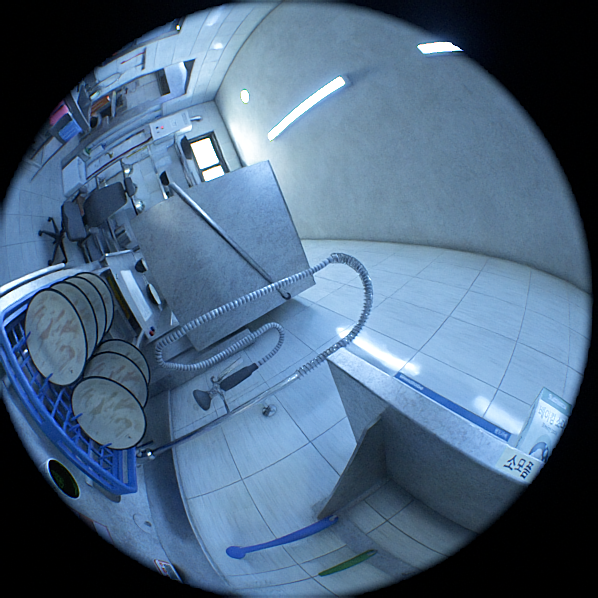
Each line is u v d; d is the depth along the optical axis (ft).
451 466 0.417
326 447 1.498
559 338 0.791
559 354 0.688
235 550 0.624
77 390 1.017
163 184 7.658
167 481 1.369
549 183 0.712
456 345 1.788
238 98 6.277
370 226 5.242
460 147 2.143
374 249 4.886
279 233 3.071
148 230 2.305
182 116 7.015
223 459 1.633
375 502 0.924
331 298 3.615
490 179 1.992
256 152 7.837
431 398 0.817
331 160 5.012
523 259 2.036
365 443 0.748
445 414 0.507
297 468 1.398
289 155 6.294
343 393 1.004
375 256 4.501
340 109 3.655
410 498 0.829
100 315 1.595
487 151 1.697
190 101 6.878
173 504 1.108
